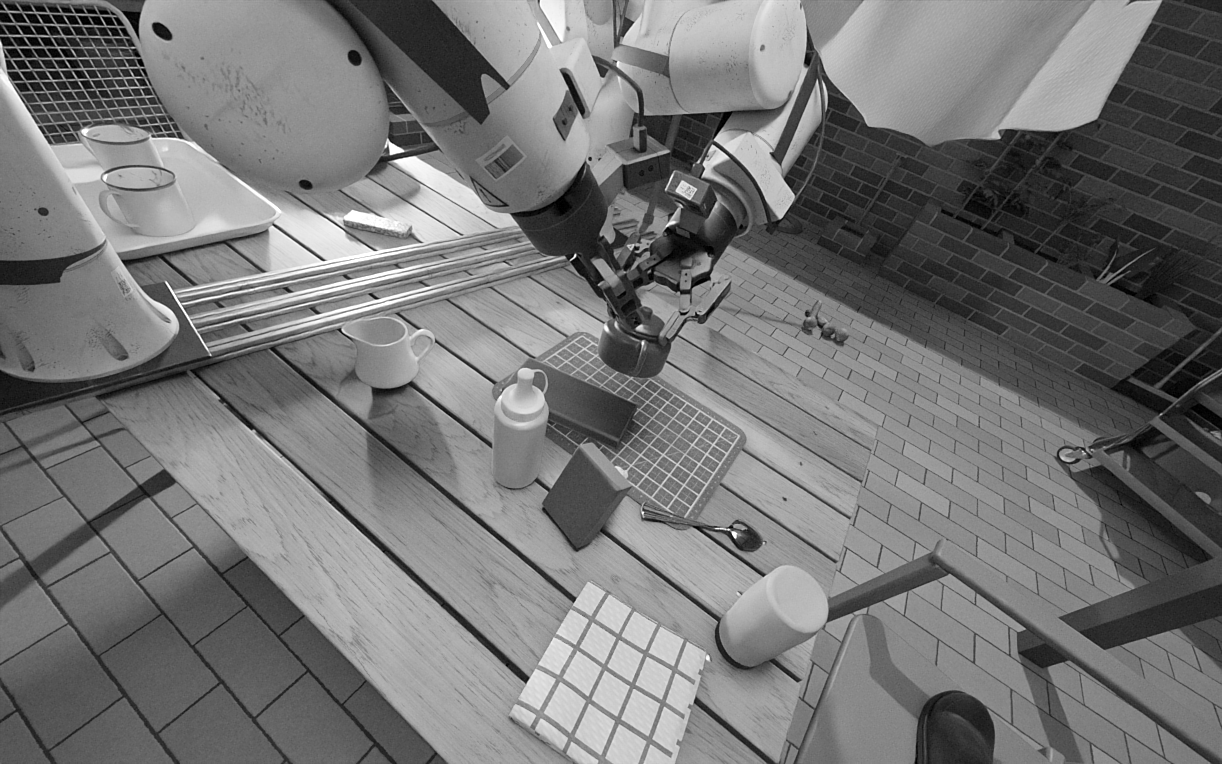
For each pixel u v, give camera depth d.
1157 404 2.849
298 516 0.489
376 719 0.954
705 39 0.469
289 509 0.492
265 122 0.228
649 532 0.577
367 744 0.924
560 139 0.299
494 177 0.301
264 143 0.234
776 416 0.794
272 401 0.578
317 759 0.892
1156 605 1.137
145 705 0.887
